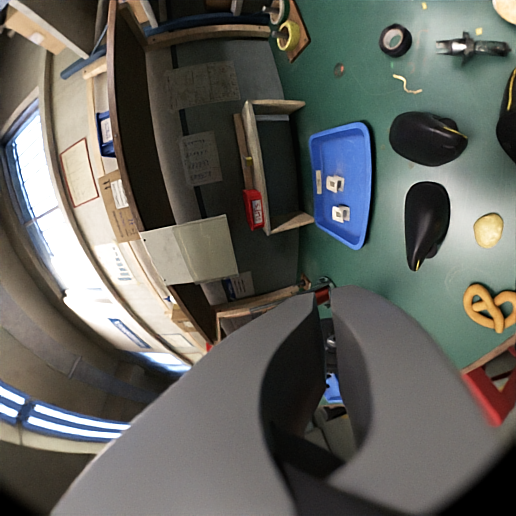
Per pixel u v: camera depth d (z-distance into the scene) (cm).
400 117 10.6
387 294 20.1
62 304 70.4
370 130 19.8
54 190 40.9
